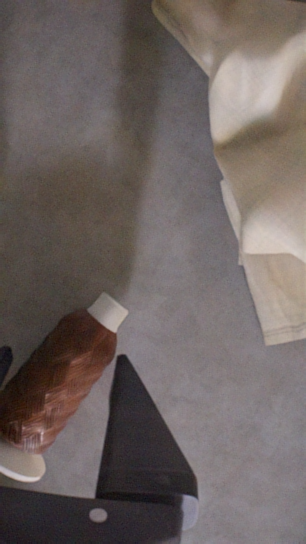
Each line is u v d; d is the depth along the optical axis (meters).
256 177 0.222
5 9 0.253
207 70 0.247
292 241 0.215
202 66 0.247
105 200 0.254
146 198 0.253
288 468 0.255
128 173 0.253
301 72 0.236
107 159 0.253
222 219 0.251
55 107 0.253
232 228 0.251
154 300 0.255
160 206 0.253
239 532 0.258
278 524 0.257
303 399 0.253
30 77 0.254
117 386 0.210
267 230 0.215
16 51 0.253
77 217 0.255
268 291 0.243
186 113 0.250
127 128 0.252
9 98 0.255
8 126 0.255
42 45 0.252
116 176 0.253
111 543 0.118
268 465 0.255
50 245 0.257
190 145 0.251
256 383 0.254
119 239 0.255
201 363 0.255
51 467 0.262
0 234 0.258
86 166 0.254
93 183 0.254
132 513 0.130
